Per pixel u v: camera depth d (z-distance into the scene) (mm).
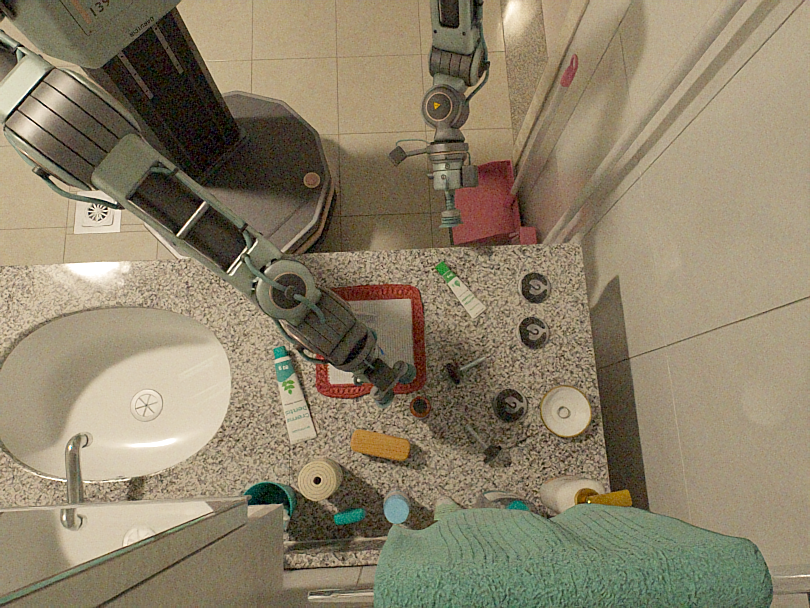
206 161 1665
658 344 986
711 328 820
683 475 918
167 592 293
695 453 879
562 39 1406
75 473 860
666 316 953
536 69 2091
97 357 1139
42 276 1025
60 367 1120
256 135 1739
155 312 1068
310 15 2130
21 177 1975
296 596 691
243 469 957
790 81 640
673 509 957
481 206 1968
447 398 987
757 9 691
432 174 989
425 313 1019
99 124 562
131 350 1145
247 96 1768
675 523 535
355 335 765
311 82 2069
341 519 889
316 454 964
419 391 989
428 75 2081
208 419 1118
